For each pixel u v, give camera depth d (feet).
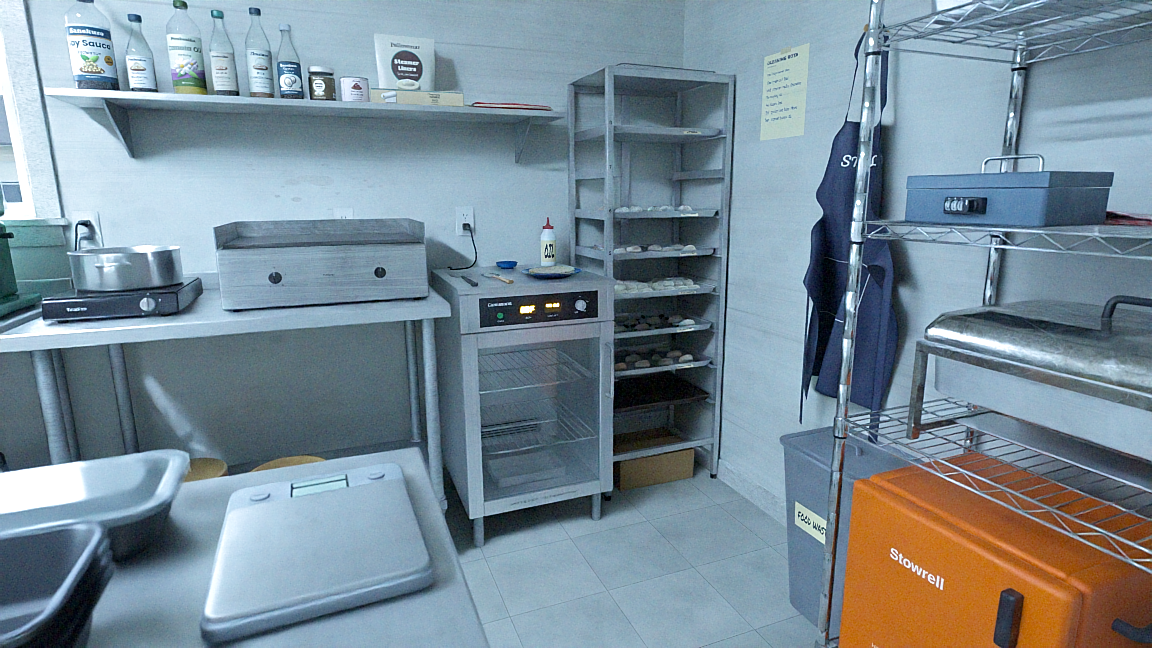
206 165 6.513
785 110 6.593
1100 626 3.133
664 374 9.074
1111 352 2.849
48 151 5.956
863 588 4.199
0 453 5.748
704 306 8.372
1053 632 3.058
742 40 7.171
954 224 3.611
